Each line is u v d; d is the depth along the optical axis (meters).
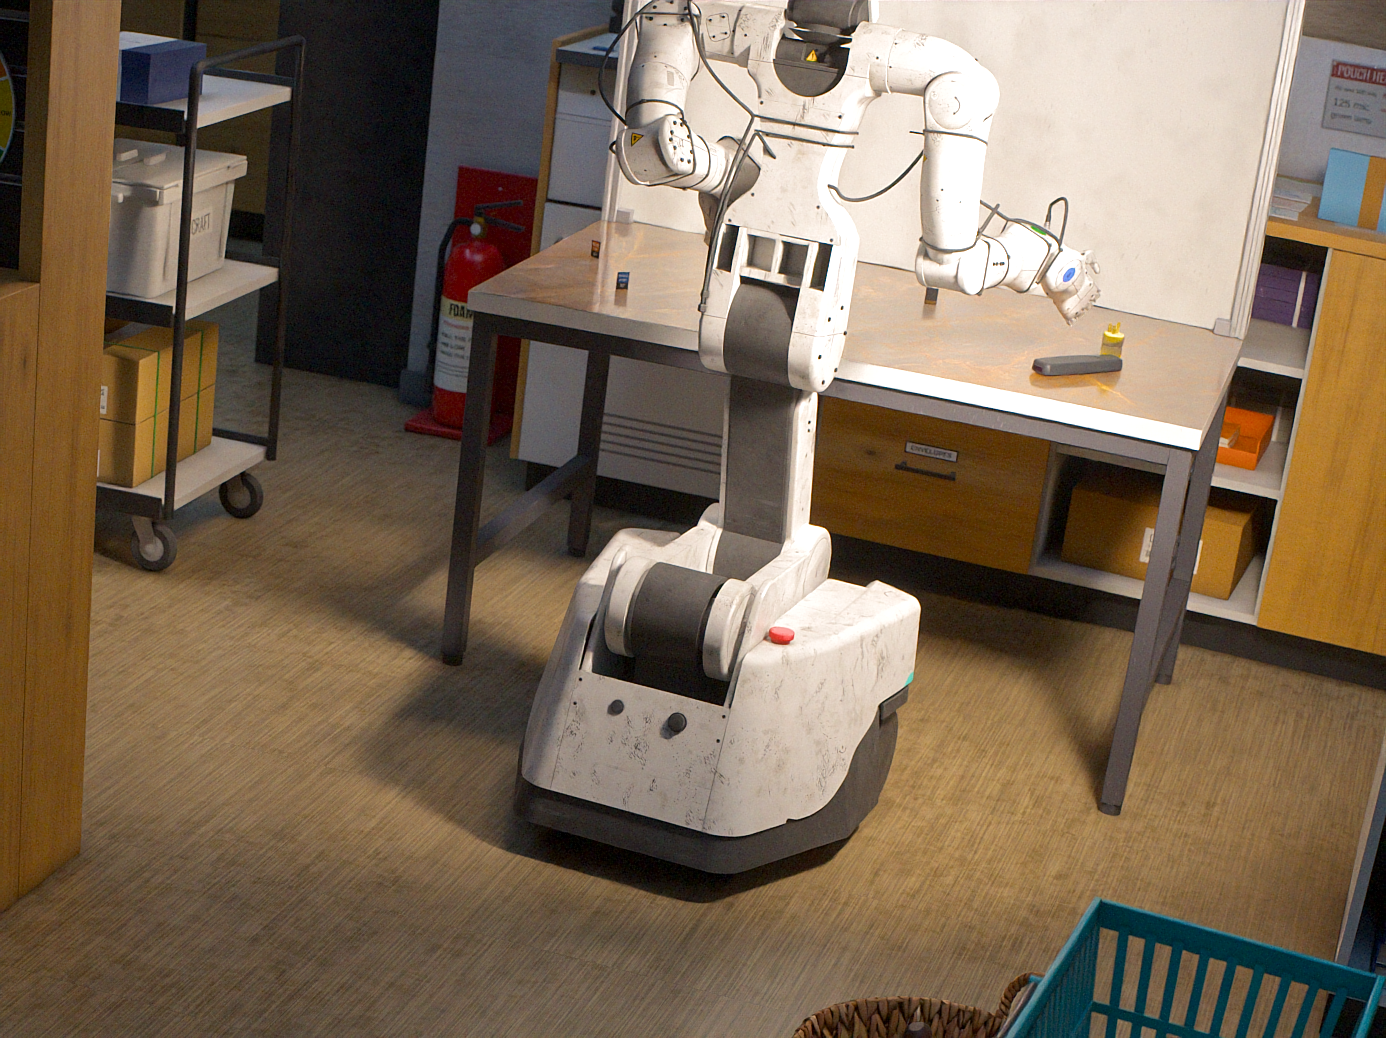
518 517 5.292
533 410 6.040
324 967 4.042
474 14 6.291
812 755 4.358
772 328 4.273
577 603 4.416
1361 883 3.946
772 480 4.468
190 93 5.017
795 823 4.371
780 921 4.304
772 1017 4.015
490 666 5.182
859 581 5.820
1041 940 4.322
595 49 5.701
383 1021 3.910
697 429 5.913
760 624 4.276
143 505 5.399
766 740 4.280
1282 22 4.882
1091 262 4.640
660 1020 3.979
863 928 4.306
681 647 4.267
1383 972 4.012
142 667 5.038
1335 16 5.559
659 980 4.091
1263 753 5.141
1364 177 5.198
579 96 5.730
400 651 5.214
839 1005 3.883
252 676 5.040
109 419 5.437
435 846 4.446
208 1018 3.877
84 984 3.937
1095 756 5.045
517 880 4.358
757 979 4.120
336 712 4.918
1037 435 4.580
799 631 4.361
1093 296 4.665
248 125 8.053
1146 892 4.521
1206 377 4.801
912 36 4.097
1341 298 5.187
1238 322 5.107
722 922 4.283
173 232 5.308
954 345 4.812
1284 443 5.760
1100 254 5.197
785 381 4.325
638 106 4.115
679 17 4.208
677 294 4.959
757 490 4.493
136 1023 3.847
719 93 5.337
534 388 6.019
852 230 4.266
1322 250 5.747
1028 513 5.610
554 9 6.215
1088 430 4.543
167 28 7.940
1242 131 4.990
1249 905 4.511
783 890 4.406
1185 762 5.060
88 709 4.841
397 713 4.936
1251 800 4.924
